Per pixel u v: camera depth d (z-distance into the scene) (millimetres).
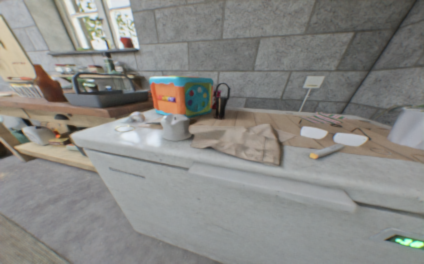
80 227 736
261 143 286
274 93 863
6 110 862
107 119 617
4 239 671
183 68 939
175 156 278
